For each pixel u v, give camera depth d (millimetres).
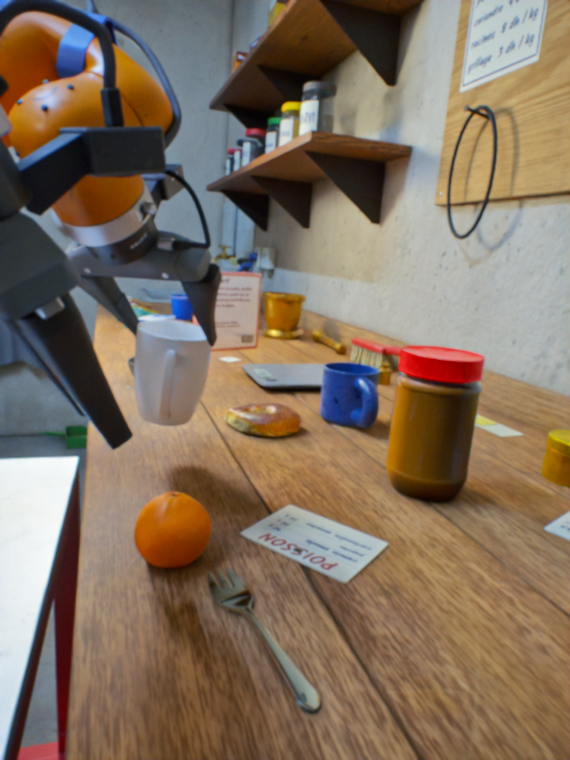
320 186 1726
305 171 1553
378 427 786
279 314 1514
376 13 1229
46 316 230
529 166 863
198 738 264
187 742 262
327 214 1674
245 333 1325
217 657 318
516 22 886
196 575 396
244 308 1306
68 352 258
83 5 2621
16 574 549
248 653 323
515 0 888
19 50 403
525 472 651
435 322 1136
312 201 1792
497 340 958
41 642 517
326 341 1433
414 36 1204
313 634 343
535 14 847
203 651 322
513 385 894
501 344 949
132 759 251
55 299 230
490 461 680
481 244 997
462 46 1020
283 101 2005
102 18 414
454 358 526
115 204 415
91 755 251
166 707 281
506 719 289
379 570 420
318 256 1746
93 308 2974
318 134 1138
